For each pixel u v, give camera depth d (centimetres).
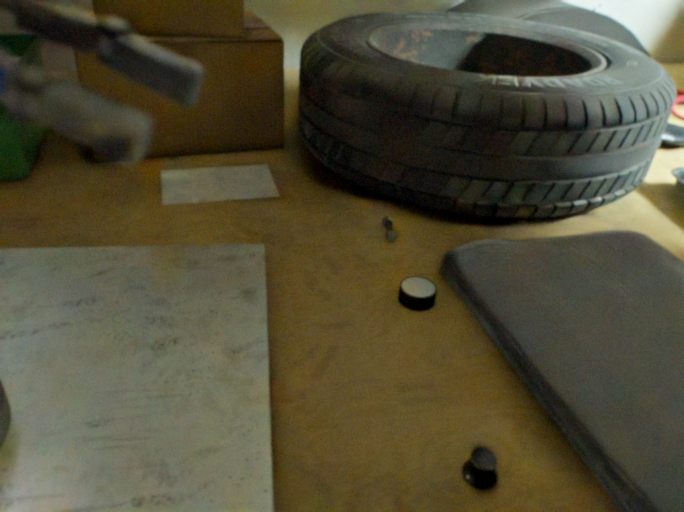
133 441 46.7
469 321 65.6
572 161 78.9
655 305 64.4
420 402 54.6
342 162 90.7
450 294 69.9
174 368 53.9
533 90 76.5
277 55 96.6
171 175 93.5
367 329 63.3
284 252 75.8
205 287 65.0
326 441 50.1
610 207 93.1
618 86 80.2
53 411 48.8
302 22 151.0
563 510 45.7
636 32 180.0
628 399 51.2
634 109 79.4
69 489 42.7
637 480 44.1
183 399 50.8
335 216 85.0
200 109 96.9
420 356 60.1
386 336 62.5
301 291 68.6
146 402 50.2
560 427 51.8
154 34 90.8
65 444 46.0
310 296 67.9
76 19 22.8
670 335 59.9
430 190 83.4
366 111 82.3
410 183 83.3
